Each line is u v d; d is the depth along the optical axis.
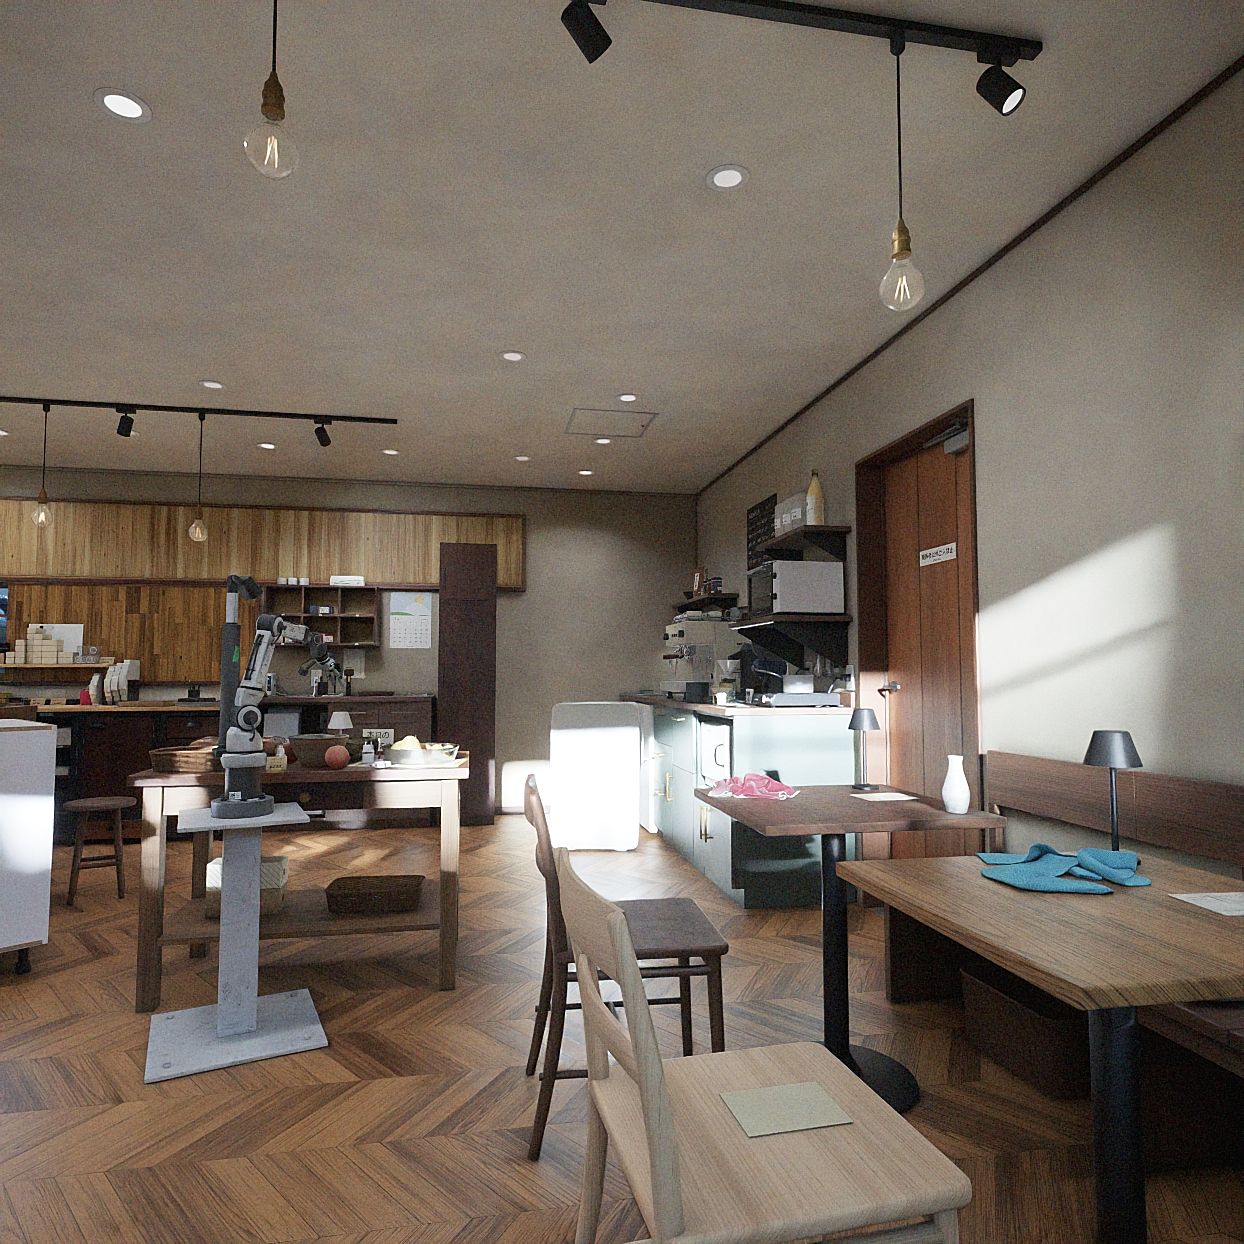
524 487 6.265
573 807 4.869
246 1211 1.607
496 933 3.314
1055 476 2.511
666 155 2.263
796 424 4.529
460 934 3.302
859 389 3.793
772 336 3.473
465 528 6.162
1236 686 1.912
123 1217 1.591
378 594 5.896
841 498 3.965
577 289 3.048
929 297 3.117
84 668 5.606
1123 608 2.244
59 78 1.977
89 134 2.180
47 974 2.875
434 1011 2.550
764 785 2.275
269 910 2.834
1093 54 1.900
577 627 6.292
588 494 6.367
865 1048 2.266
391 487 6.091
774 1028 2.427
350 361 3.751
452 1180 1.702
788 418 4.587
